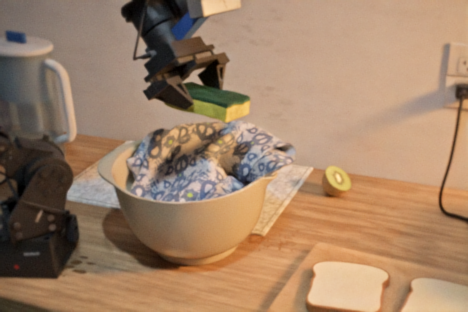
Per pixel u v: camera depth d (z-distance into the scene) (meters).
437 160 1.232
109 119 1.489
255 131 1.072
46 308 0.936
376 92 1.222
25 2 1.443
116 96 1.455
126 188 1.060
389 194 1.211
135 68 1.405
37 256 0.980
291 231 1.103
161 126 1.442
